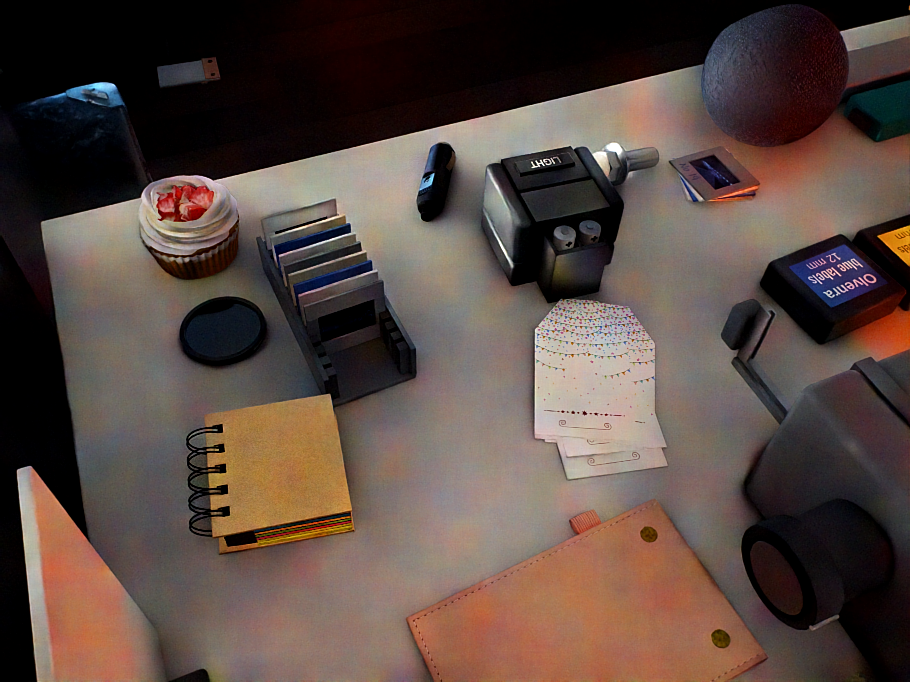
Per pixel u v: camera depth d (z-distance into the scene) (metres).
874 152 0.653
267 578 0.420
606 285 0.555
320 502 0.423
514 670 0.386
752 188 0.613
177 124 1.925
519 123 0.668
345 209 0.598
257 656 0.395
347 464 0.463
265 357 0.510
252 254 0.567
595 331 0.525
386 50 2.142
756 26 0.600
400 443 0.472
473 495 0.452
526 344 0.521
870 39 0.760
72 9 2.032
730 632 0.396
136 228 0.581
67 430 0.582
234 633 0.402
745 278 0.562
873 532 0.351
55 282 0.546
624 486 0.458
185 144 1.879
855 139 0.663
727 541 0.438
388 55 2.128
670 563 0.418
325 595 0.415
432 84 2.049
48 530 0.264
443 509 0.446
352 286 0.484
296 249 0.495
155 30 2.181
